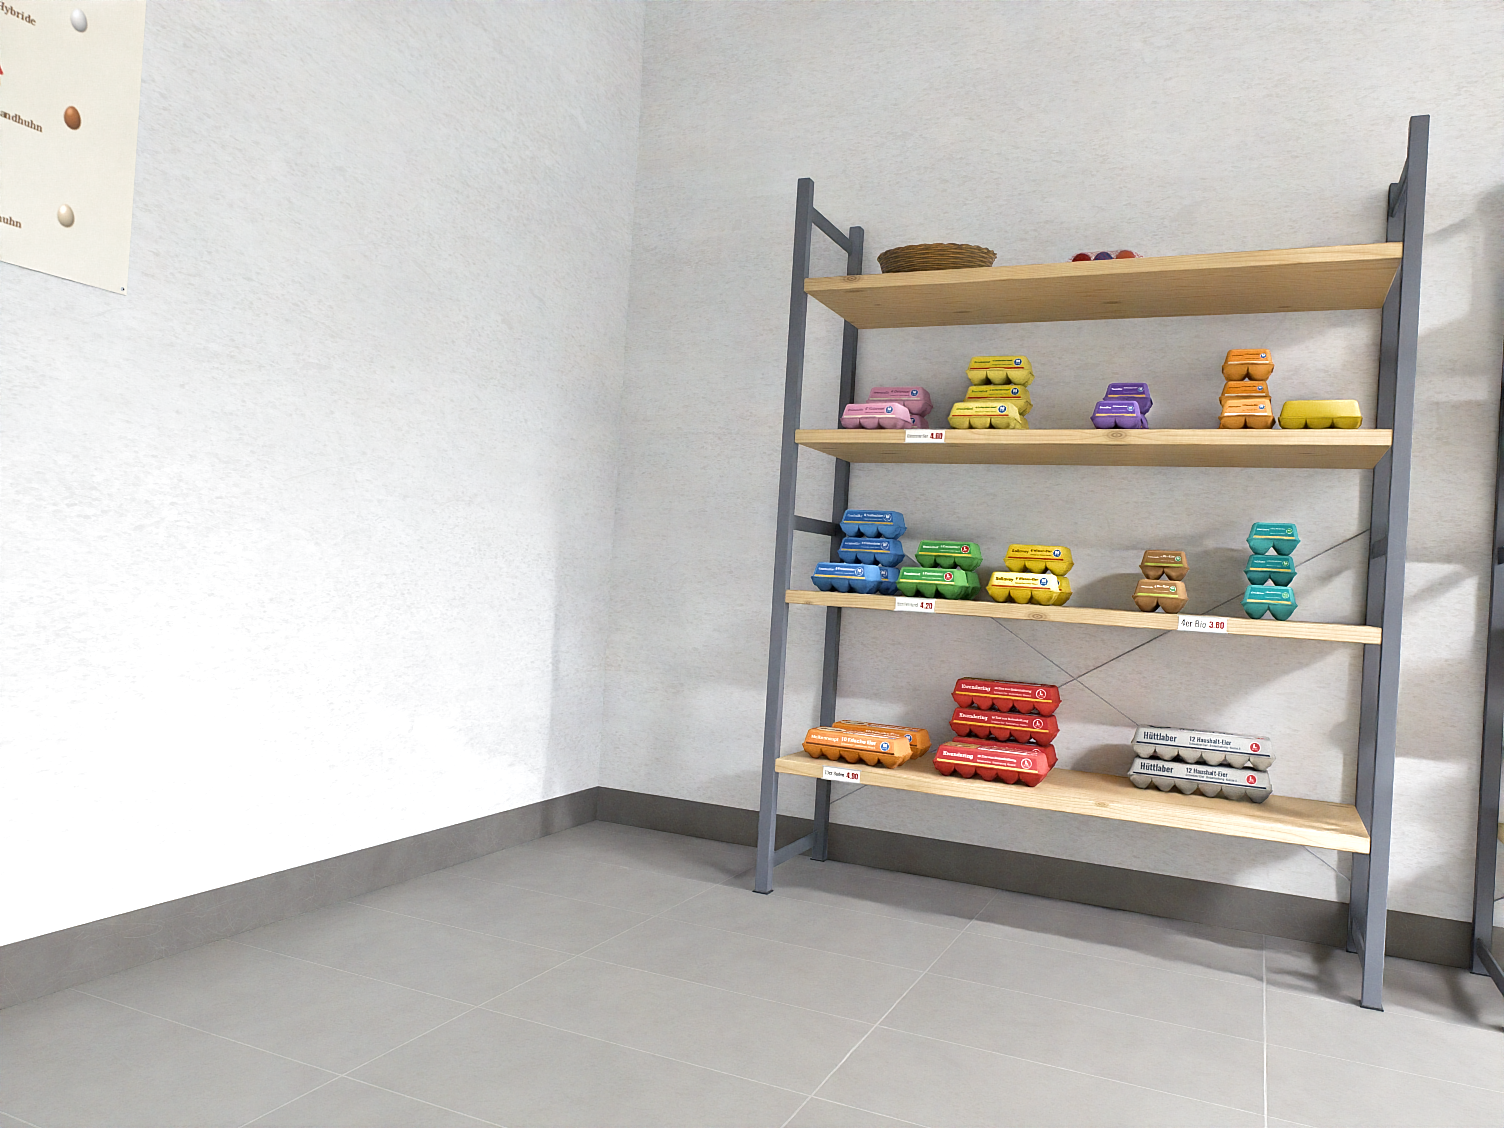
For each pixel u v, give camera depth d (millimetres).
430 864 2623
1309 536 2529
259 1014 1770
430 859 2623
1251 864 2555
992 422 2488
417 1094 1538
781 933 2334
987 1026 1901
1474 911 2354
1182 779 2452
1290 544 2381
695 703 3162
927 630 2890
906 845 2889
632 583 3261
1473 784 2382
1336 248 2168
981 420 2496
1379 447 2150
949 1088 1656
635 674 3247
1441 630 2416
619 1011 1870
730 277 3163
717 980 2041
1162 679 2648
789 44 3111
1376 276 2248
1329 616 2506
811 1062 1717
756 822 3067
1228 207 2624
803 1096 1602
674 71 3263
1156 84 2701
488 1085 1577
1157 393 2675
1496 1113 1684
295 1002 1826
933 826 2865
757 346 3120
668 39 3275
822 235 3050
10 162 1677
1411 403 2104
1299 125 2567
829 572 2637
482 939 2185
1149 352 2686
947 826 2850
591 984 1984
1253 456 2385
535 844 2952
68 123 1753
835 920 2446
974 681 2655
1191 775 2448
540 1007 1867
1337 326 2520
